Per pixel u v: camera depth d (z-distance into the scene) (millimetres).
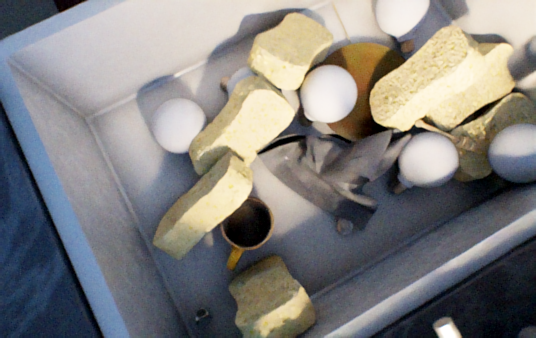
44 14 1499
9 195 436
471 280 426
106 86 649
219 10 619
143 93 716
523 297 421
